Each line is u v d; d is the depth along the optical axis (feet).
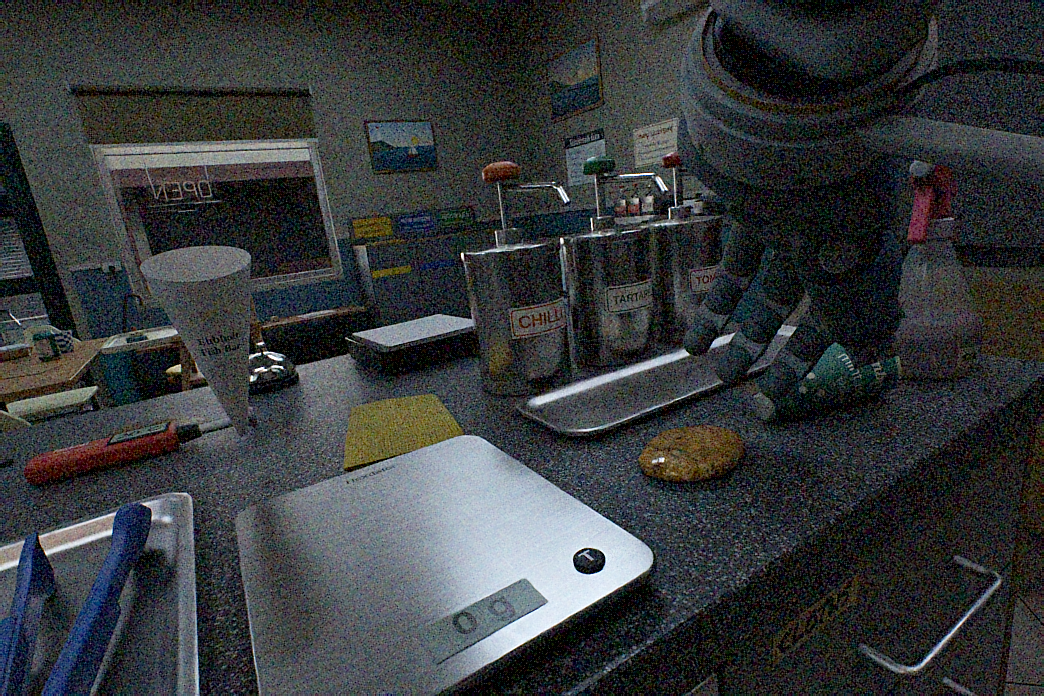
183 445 1.969
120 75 13.104
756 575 0.965
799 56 0.571
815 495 1.182
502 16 18.044
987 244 4.098
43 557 1.215
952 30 4.144
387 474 1.401
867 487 1.188
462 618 0.858
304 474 1.602
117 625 1.023
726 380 1.480
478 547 1.041
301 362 16.223
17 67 12.152
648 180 2.015
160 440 1.877
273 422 2.104
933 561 1.500
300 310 16.031
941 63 4.226
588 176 16.450
